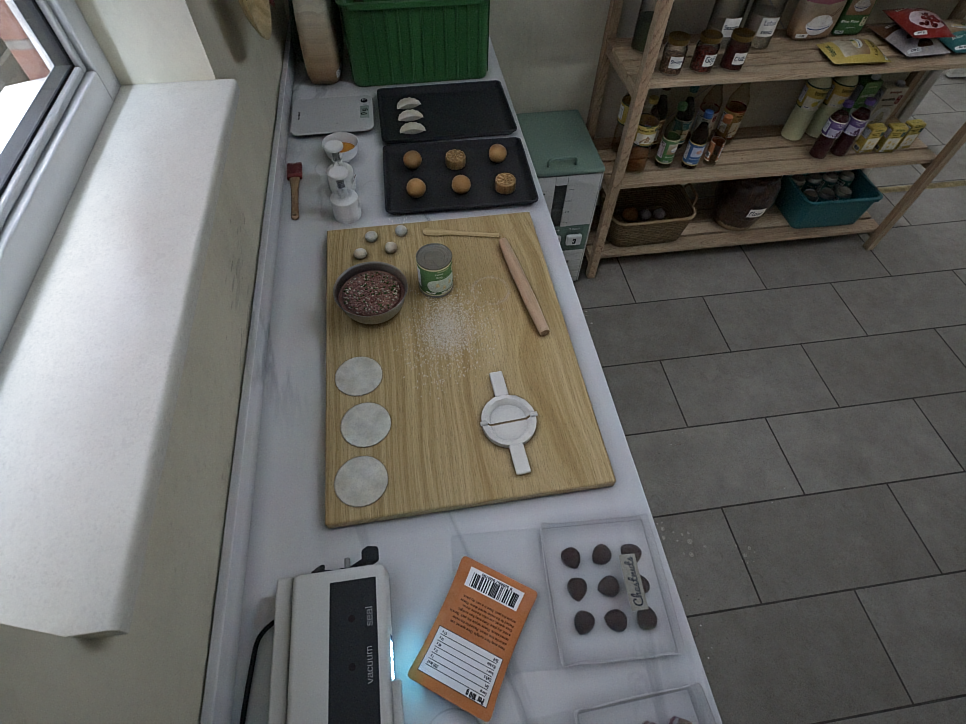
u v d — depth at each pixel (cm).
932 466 182.9
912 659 149.1
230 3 107.3
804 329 216.9
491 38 179.5
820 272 235.7
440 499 81.2
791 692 144.1
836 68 171.8
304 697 61.6
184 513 64.5
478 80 156.6
